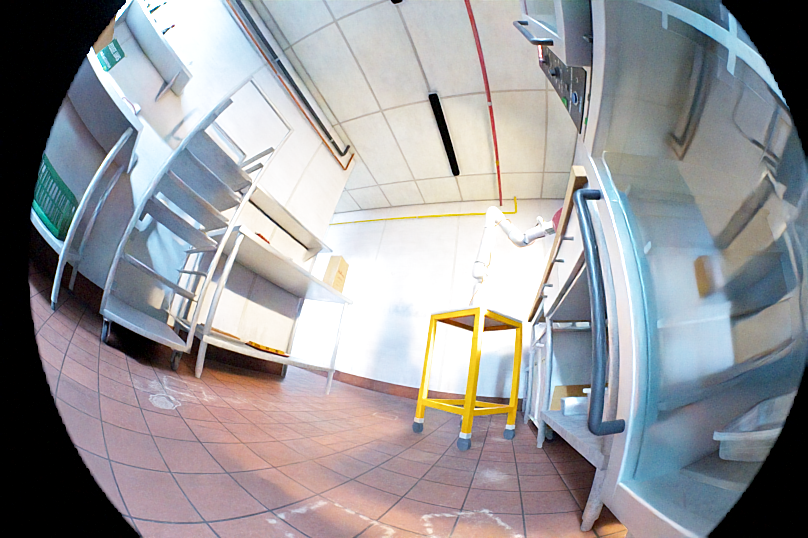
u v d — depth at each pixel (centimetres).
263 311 189.9
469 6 121.1
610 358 37.3
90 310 36.5
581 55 30.8
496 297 294.3
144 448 13.1
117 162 52.3
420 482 52.9
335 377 303.8
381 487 46.2
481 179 328.1
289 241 222.8
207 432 38.5
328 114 254.2
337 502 33.7
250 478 29.5
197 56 83.8
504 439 109.0
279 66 167.6
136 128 39.1
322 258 412.3
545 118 219.8
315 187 255.4
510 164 293.0
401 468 62.2
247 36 120.1
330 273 212.7
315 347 334.8
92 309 39.7
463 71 191.7
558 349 115.7
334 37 161.9
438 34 158.3
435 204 391.3
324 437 76.3
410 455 76.5
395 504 38.2
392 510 35.1
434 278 331.5
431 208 389.8
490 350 267.2
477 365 104.9
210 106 116.8
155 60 46.5
